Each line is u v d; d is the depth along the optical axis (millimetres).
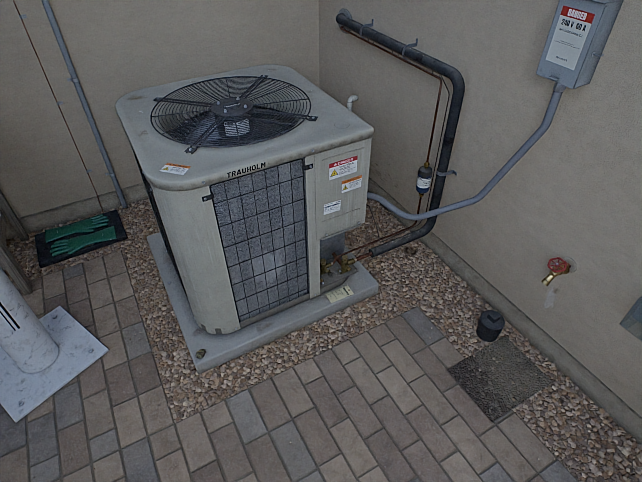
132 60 2170
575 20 1174
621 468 1486
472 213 1925
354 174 1616
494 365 1787
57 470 1489
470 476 1473
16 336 1611
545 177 1527
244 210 1489
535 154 1531
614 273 1413
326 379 1754
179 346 1863
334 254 2059
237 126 1606
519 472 1479
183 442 1561
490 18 1506
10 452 1537
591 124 1317
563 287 1617
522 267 1767
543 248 1639
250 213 1510
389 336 1905
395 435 1578
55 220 2466
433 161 2043
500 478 1466
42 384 1720
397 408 1656
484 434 1579
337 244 2049
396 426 1603
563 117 1390
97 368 1788
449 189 2009
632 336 1430
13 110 2040
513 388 1709
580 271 1527
